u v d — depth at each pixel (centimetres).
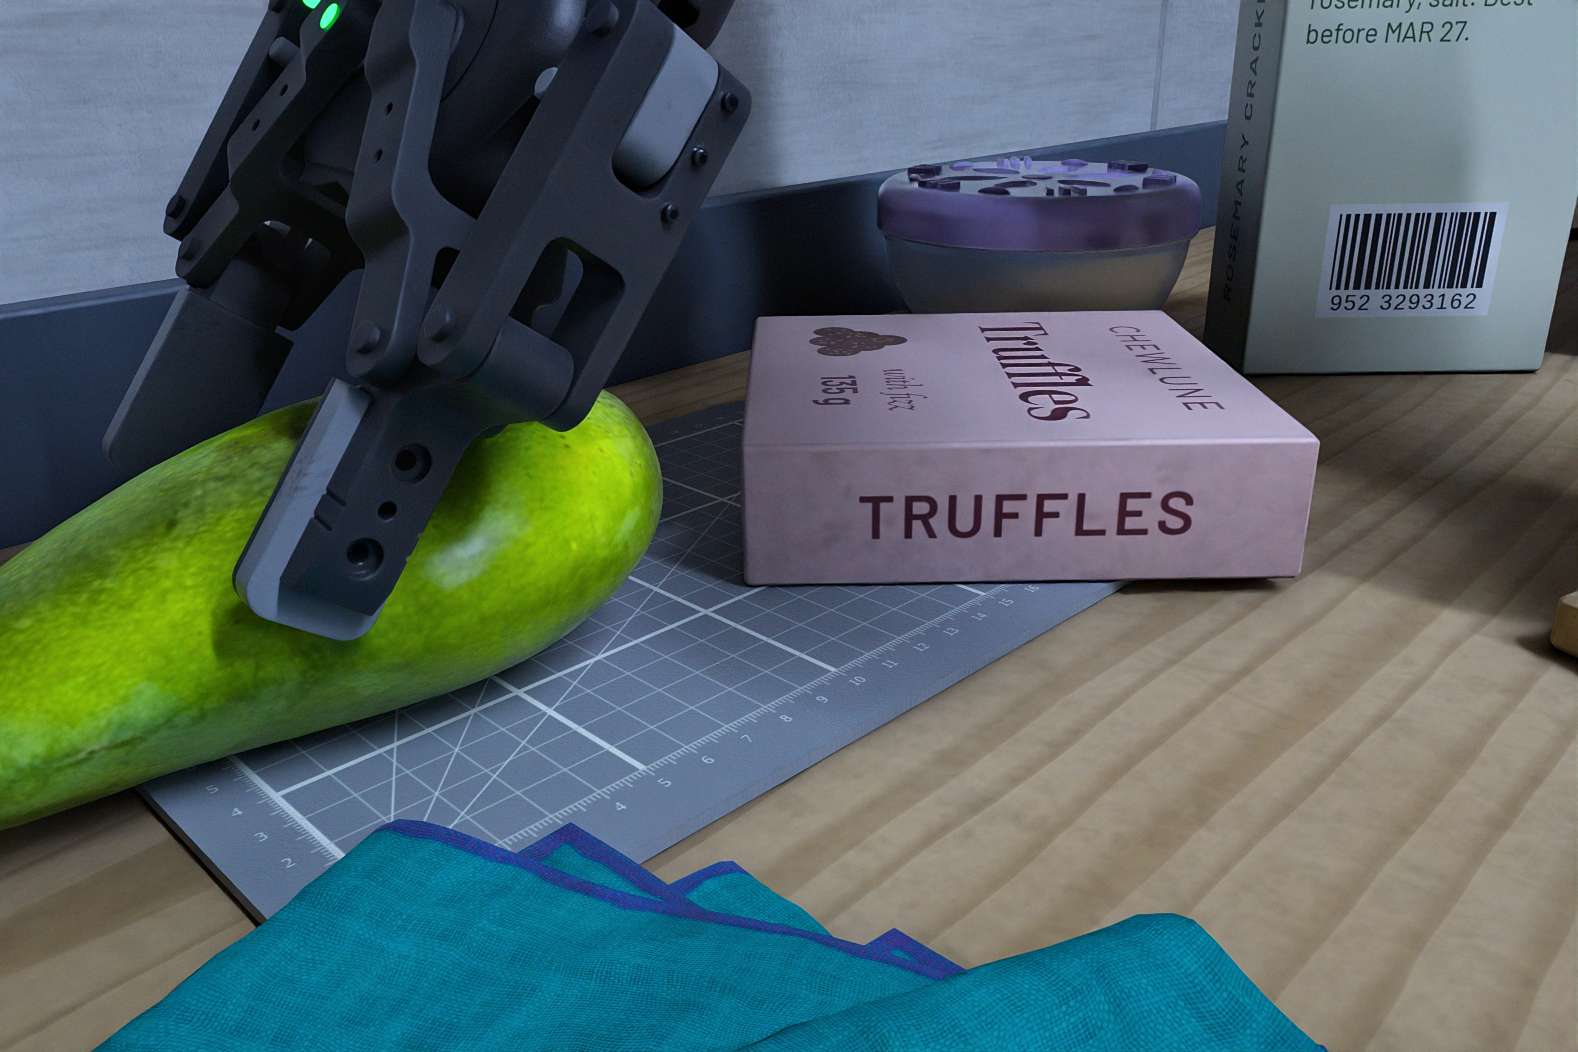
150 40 37.9
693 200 18.7
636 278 18.6
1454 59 42.4
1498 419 41.7
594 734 23.8
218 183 25.8
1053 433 28.7
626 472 24.5
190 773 22.8
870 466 28.4
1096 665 26.7
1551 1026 17.1
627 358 47.8
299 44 26.1
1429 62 42.5
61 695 19.5
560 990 16.7
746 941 17.8
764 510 28.8
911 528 29.0
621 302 18.5
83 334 34.0
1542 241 44.7
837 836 21.3
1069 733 24.2
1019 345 36.2
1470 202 44.2
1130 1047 14.2
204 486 21.6
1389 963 18.3
